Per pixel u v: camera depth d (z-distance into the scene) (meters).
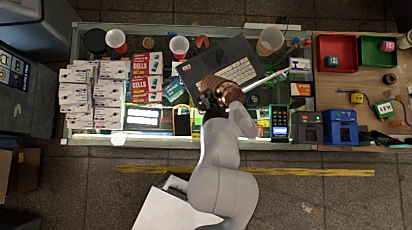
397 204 1.994
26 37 1.605
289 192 1.974
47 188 1.910
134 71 1.085
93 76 1.067
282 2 2.191
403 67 1.187
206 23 2.138
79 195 1.912
